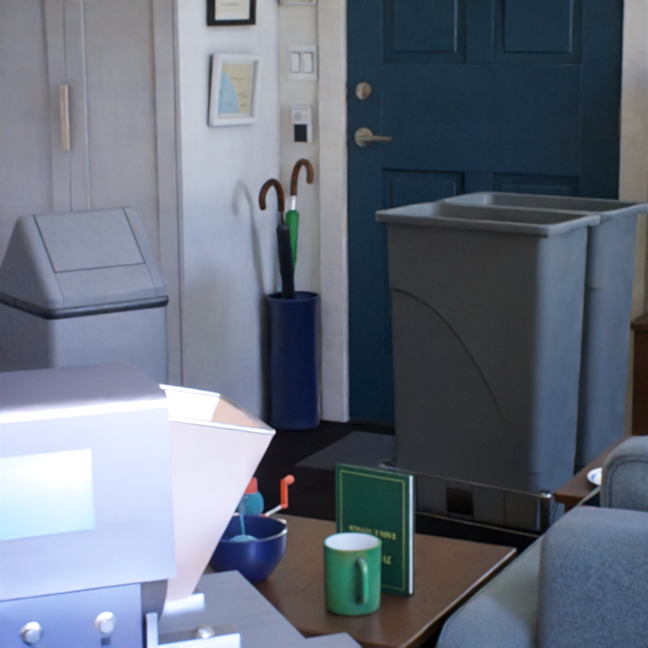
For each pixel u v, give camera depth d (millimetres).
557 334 3978
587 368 4202
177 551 1392
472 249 3993
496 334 3997
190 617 1473
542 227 3857
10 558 1289
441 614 2314
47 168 5199
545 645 2093
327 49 5379
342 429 5497
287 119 5505
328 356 5574
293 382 5455
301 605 2350
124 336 4371
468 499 4116
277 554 2422
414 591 2402
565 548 2055
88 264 4348
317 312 5478
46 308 4251
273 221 5524
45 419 1286
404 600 2366
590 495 2742
